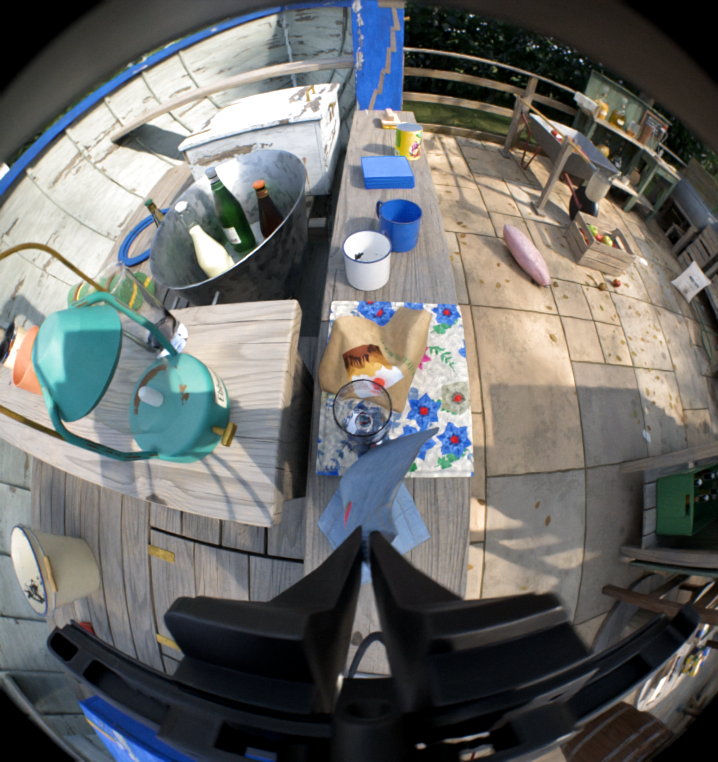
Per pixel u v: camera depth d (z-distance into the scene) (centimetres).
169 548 51.6
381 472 18.9
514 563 105.6
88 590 40.8
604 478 114.1
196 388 26.4
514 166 199.9
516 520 112.1
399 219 53.0
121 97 57.4
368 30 45.1
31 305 60.9
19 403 33.5
